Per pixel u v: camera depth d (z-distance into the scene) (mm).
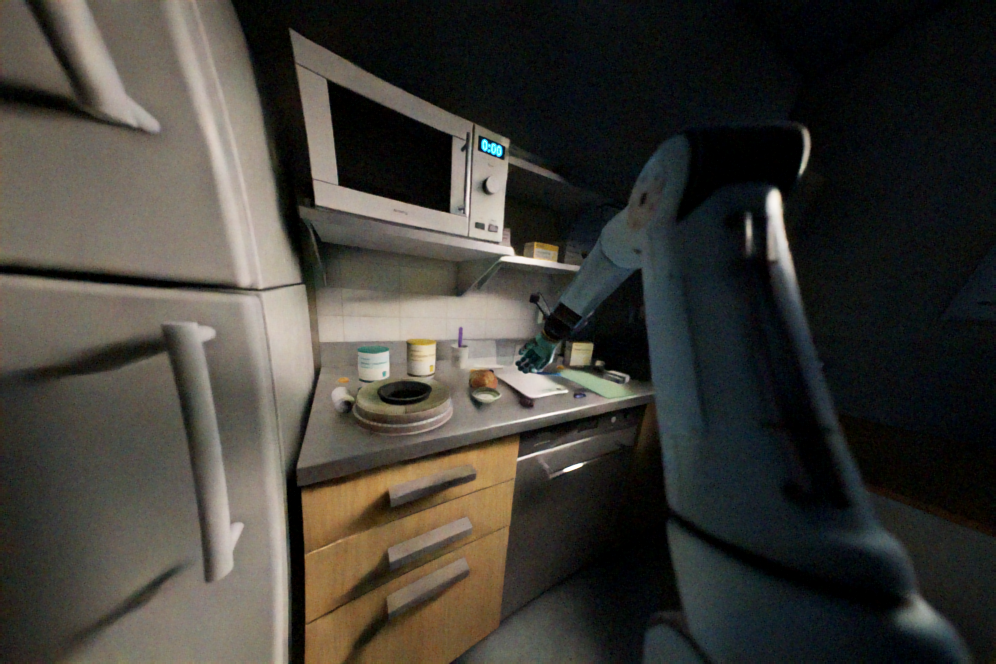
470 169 713
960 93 1639
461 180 708
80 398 324
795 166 227
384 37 867
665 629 216
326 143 565
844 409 1867
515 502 825
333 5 807
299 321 711
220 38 398
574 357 1245
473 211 742
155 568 393
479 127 699
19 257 291
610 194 1120
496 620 889
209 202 327
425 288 1093
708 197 229
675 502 214
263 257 431
